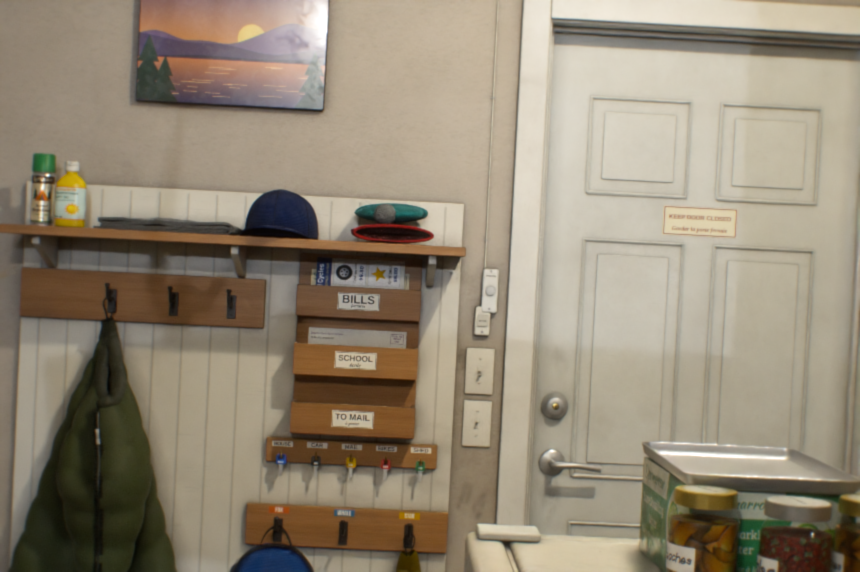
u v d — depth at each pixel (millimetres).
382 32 3749
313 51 3726
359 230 3530
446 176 3760
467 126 3758
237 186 3750
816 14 3753
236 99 3724
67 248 3730
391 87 3752
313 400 3743
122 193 3730
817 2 3770
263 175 3750
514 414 3759
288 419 3751
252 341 3745
